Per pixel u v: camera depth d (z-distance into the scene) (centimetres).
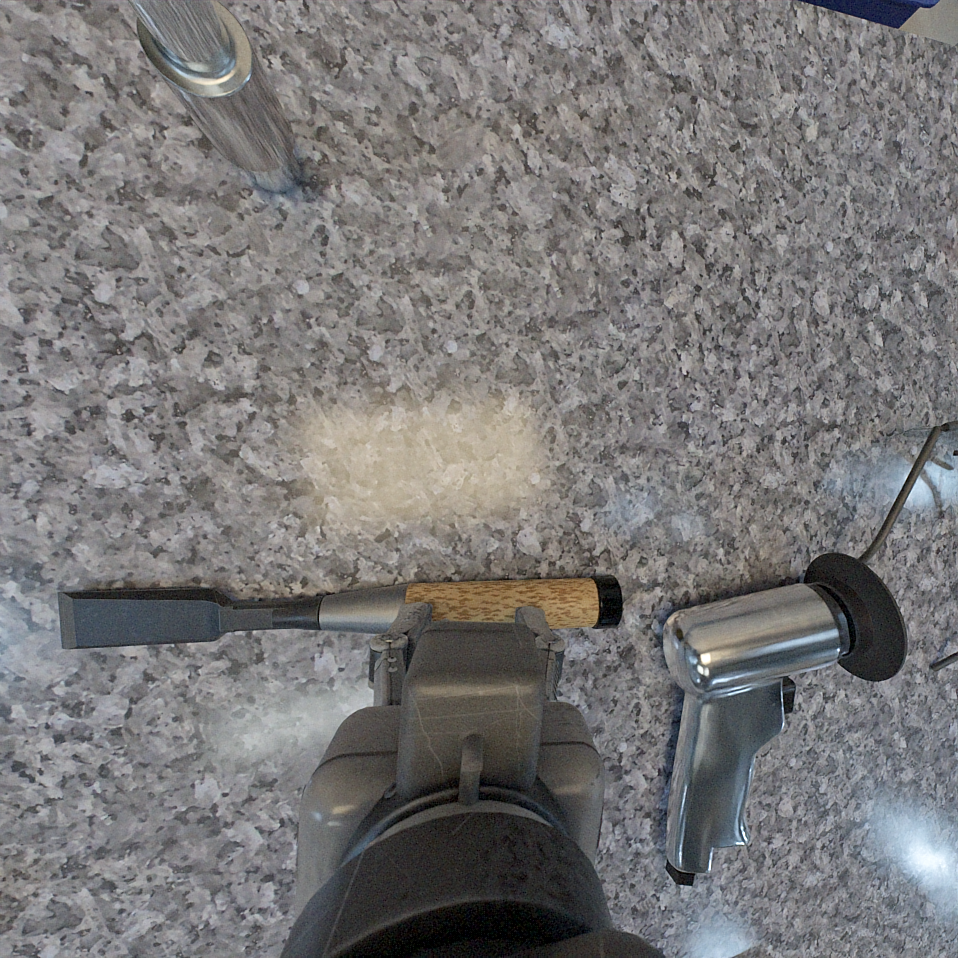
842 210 25.5
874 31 24.8
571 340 21.6
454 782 6.5
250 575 18.7
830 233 25.4
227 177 17.1
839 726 29.6
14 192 15.4
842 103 24.7
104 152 16.0
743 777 23.1
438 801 6.3
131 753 18.1
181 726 18.5
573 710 9.5
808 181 24.6
